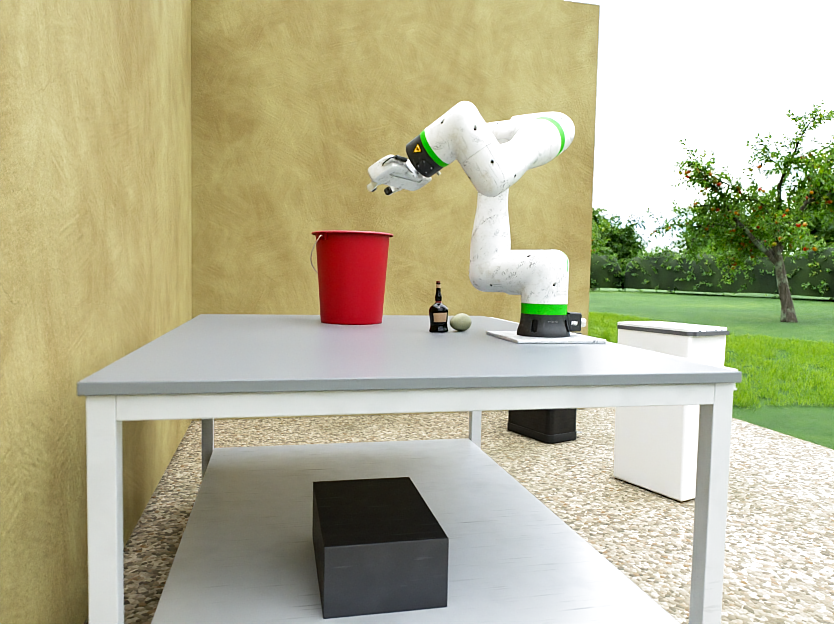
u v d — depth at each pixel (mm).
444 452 2656
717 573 1302
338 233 2191
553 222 4572
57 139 1504
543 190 4538
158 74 2829
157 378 1055
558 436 3724
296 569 1585
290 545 1723
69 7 1587
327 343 1628
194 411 1056
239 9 3995
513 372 1202
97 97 1845
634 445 2976
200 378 1064
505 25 4392
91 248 1793
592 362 1367
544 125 1708
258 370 1162
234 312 4113
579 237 4626
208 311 4076
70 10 1595
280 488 2174
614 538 2378
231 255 4085
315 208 4185
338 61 4154
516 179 1551
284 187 4131
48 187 1445
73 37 1620
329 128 4170
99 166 1871
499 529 1861
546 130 1696
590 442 3759
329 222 4212
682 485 2762
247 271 4114
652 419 2883
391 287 4336
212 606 1402
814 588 2021
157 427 2853
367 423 4120
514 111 4449
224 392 1055
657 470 2867
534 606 1430
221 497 2076
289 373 1135
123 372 1109
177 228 3425
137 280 2410
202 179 4014
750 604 1913
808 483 3093
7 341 1225
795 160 12597
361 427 4010
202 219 4030
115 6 2050
